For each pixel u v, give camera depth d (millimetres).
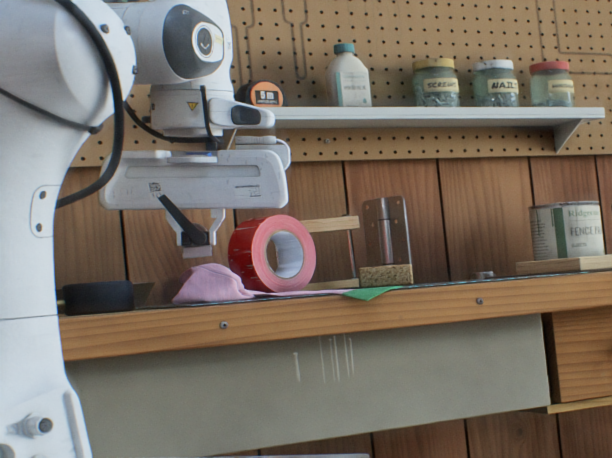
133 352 1083
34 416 744
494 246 2017
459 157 1967
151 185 1302
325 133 1851
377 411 1253
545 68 1978
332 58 1868
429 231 1957
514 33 2042
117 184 1297
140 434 1129
